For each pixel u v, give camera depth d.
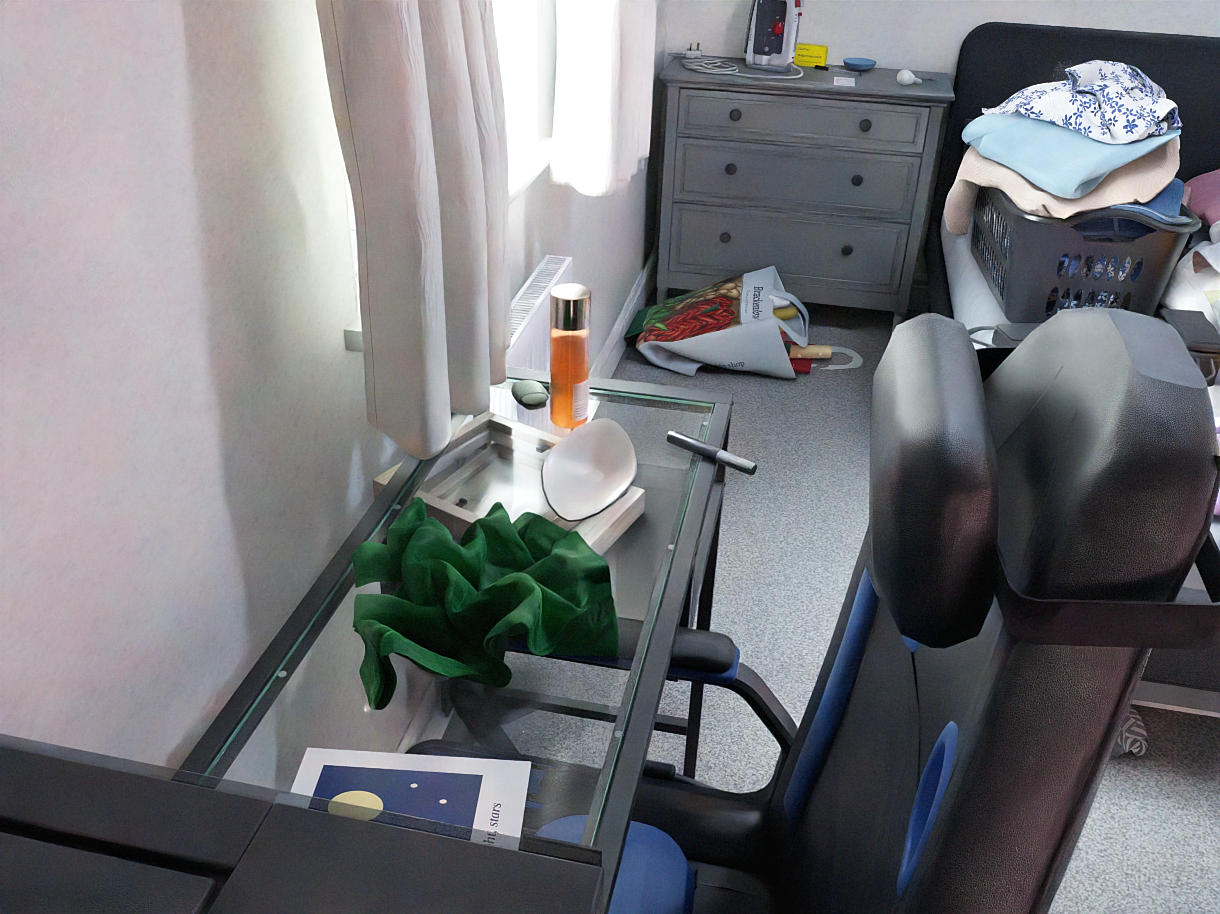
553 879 0.254
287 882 0.252
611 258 2.981
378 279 1.118
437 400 1.157
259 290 1.106
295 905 0.246
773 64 3.185
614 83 1.879
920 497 0.585
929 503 0.582
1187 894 1.668
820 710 1.063
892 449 0.617
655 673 0.977
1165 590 0.564
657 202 3.654
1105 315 0.663
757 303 3.197
